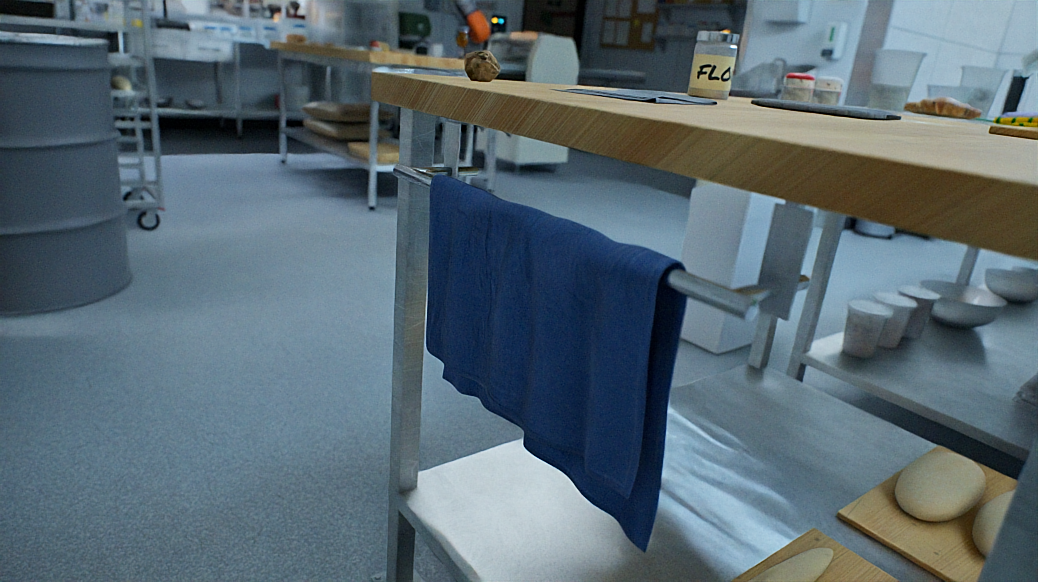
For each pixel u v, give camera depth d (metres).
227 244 3.046
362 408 1.787
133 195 3.438
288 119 6.940
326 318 2.342
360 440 1.642
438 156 4.396
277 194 4.098
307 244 3.161
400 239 0.983
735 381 1.655
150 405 1.701
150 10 5.915
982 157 0.466
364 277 2.791
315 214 3.716
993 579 0.402
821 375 2.273
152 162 4.688
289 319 2.304
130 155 2.978
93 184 2.199
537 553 1.011
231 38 5.712
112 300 2.315
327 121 4.754
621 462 0.508
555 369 0.546
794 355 1.893
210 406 1.724
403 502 1.100
